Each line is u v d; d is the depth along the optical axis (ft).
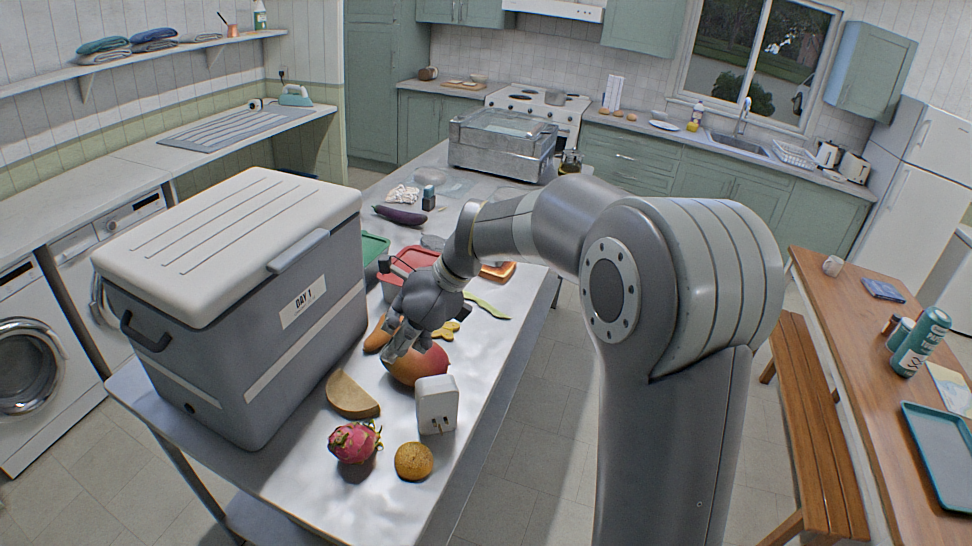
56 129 5.201
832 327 4.918
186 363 2.033
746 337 0.713
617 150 10.600
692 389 0.697
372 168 13.597
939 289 9.067
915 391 3.970
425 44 12.299
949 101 8.076
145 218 5.639
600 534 0.854
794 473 5.705
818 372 5.552
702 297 0.642
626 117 10.430
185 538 4.163
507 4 9.916
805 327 6.454
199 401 2.252
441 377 2.582
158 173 5.626
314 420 2.665
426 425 2.624
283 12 8.329
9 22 3.930
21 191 4.900
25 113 4.630
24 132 4.703
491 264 1.994
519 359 6.444
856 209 9.001
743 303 0.673
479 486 5.409
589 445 6.087
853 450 6.039
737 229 0.704
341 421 2.691
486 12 10.587
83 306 4.897
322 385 2.914
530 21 11.294
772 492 5.440
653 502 0.742
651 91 11.179
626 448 0.774
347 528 2.108
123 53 5.387
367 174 13.389
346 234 2.795
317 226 2.473
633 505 0.768
